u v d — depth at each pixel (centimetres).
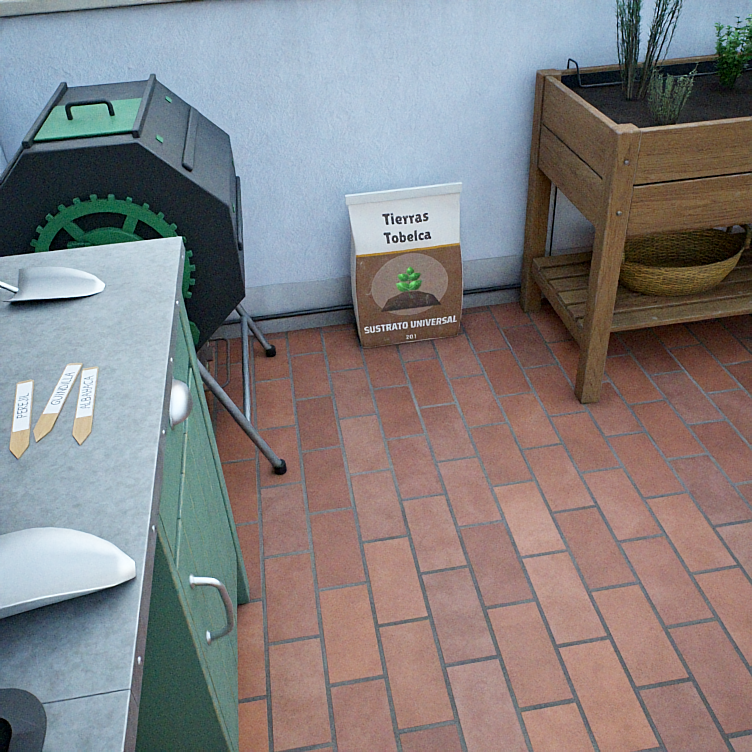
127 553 69.2
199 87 211.7
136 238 162.8
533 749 140.3
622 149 176.3
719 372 229.9
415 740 142.9
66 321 103.5
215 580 103.8
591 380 216.1
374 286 236.7
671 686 148.9
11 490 76.8
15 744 54.6
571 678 151.4
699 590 166.7
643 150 178.0
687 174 183.4
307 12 204.9
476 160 236.9
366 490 197.3
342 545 182.6
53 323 103.3
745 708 144.4
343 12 206.3
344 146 227.8
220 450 213.2
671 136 177.0
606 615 162.8
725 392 222.0
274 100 216.9
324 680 153.9
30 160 151.9
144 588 66.8
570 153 205.0
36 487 77.0
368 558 178.9
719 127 177.6
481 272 260.5
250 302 253.3
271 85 214.4
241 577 165.0
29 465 79.8
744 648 154.6
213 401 229.8
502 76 223.0
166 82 209.6
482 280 262.4
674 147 178.7
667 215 189.2
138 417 85.4
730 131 178.6
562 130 208.4
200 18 201.7
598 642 157.6
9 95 205.4
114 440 82.4
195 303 176.3
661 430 210.0
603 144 184.0
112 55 203.6
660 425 211.7
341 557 179.6
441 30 212.9
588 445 206.7
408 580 173.1
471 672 153.6
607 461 201.2
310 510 192.5
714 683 148.8
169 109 182.2
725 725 142.0
